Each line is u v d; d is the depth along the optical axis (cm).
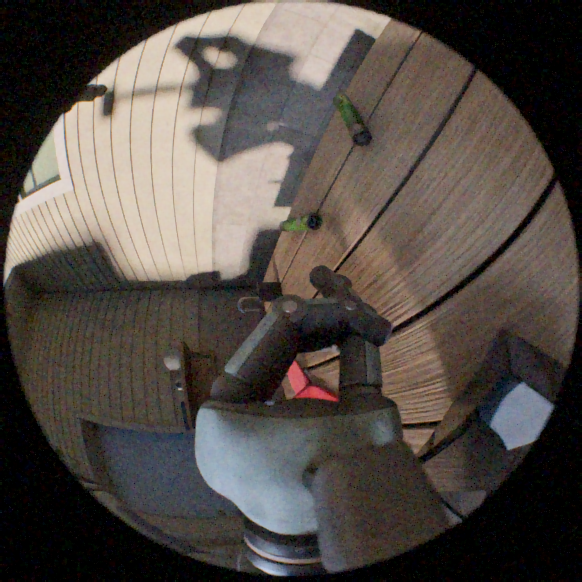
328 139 20.9
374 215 15.8
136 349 86.7
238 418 5.3
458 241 8.2
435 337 10.2
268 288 39.5
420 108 6.8
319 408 6.0
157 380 83.3
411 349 12.2
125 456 39.8
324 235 24.5
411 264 12.5
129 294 104.7
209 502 45.4
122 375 70.9
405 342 12.9
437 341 10.0
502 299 5.2
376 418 5.5
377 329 9.8
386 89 8.8
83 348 59.9
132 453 45.6
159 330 103.2
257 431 5.0
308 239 28.8
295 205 33.1
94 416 37.5
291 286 35.8
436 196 9.2
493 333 5.6
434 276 10.5
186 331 112.4
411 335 12.4
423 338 11.2
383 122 11.4
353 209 18.6
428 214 10.3
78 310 69.3
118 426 46.0
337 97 13.1
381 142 12.6
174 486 44.1
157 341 98.3
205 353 107.7
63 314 56.4
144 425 57.8
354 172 17.4
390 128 10.9
